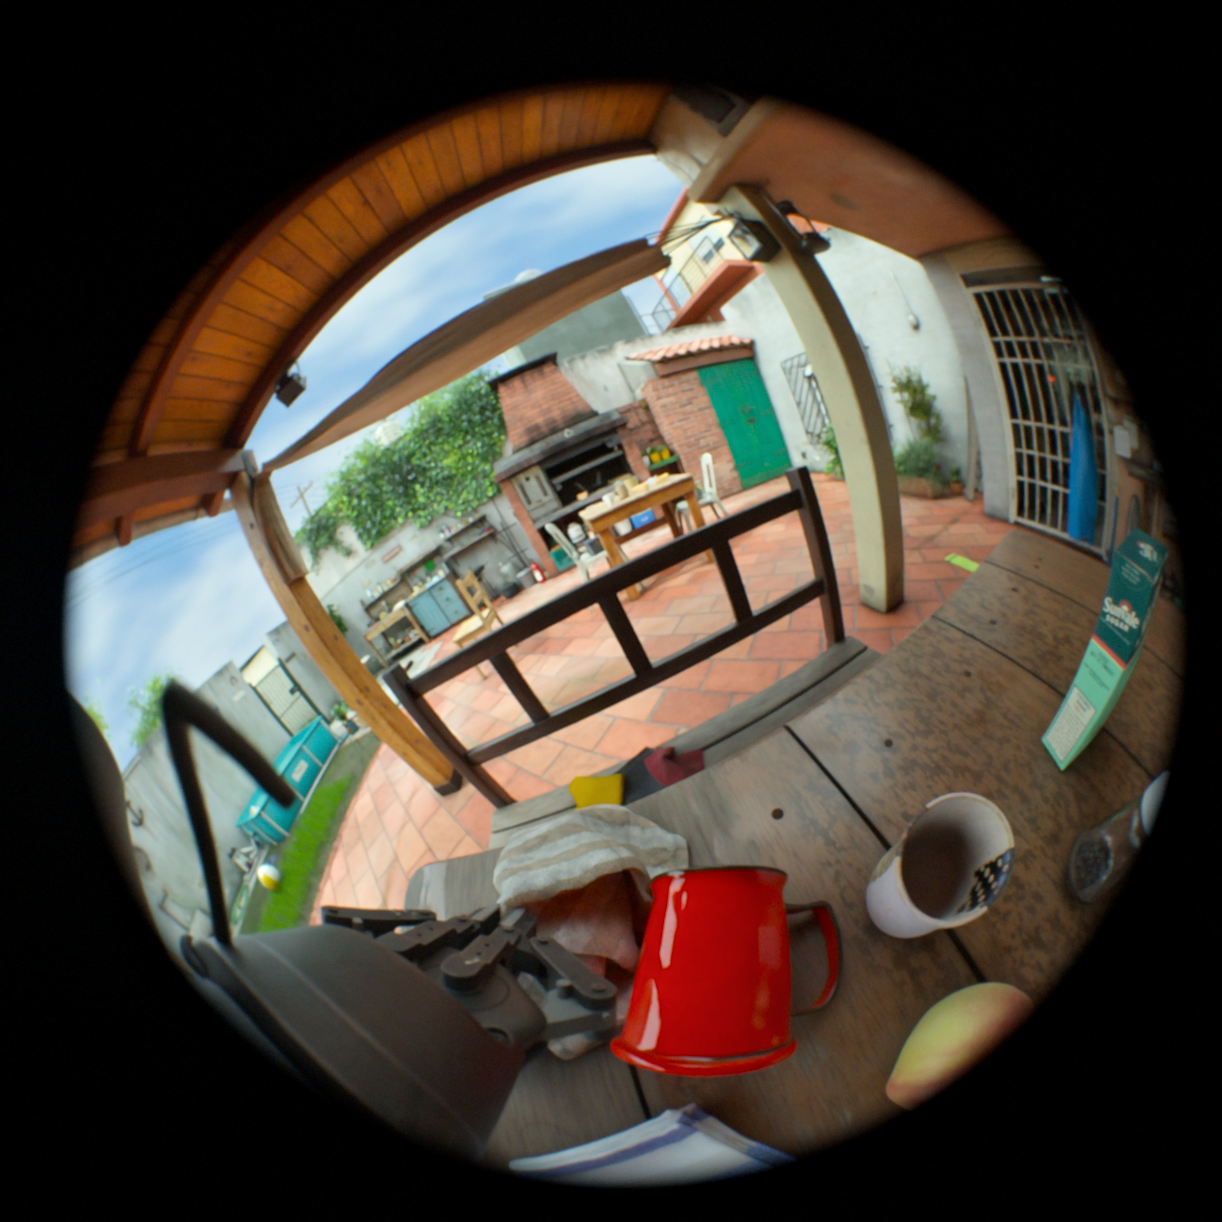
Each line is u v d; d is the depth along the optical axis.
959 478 1.685
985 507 1.348
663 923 0.115
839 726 0.240
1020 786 0.090
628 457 4.193
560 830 0.209
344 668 1.116
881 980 0.063
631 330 5.931
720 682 1.478
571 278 0.609
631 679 0.693
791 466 4.637
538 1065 0.066
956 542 1.373
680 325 7.088
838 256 1.157
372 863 1.169
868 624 1.303
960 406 1.363
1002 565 0.242
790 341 2.828
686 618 2.108
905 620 1.186
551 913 0.141
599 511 2.415
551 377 3.704
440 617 4.895
